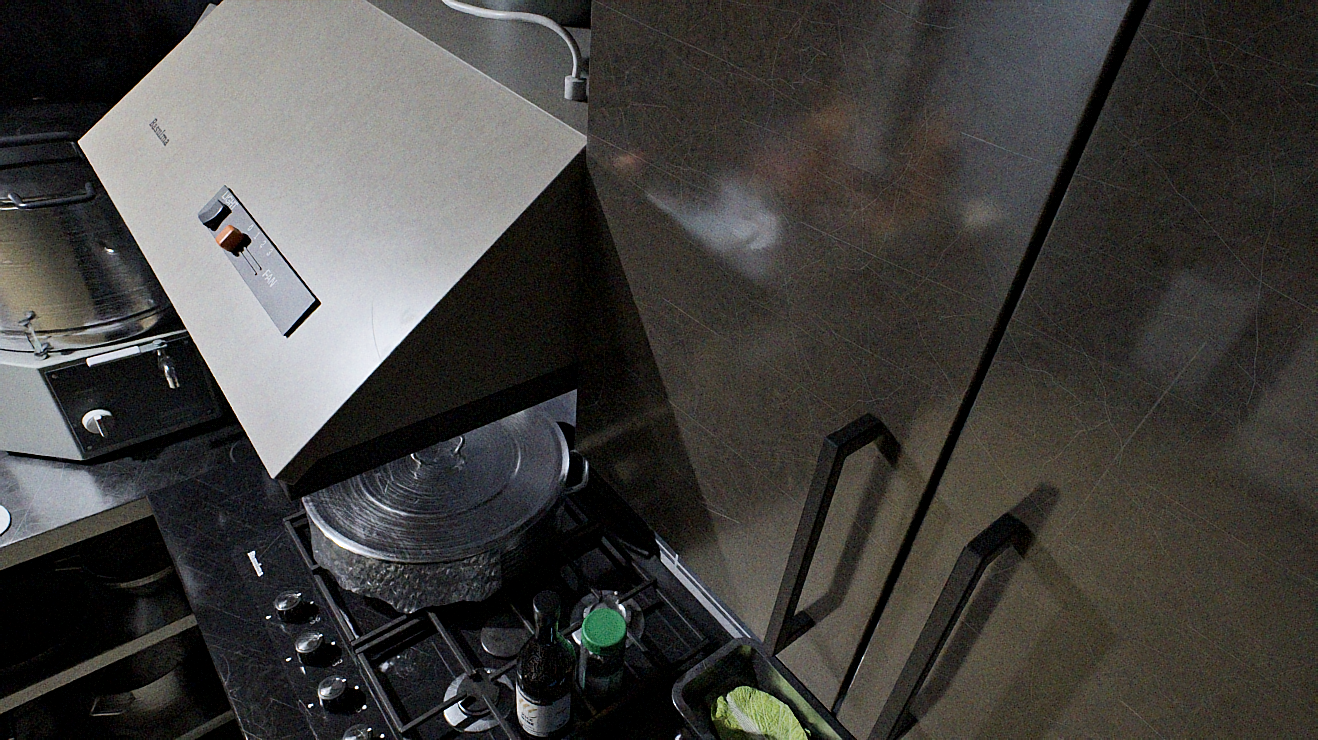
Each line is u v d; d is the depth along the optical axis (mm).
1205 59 236
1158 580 300
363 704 1044
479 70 591
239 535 1247
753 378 450
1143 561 303
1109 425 295
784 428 444
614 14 440
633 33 433
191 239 652
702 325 471
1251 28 225
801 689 1074
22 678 1376
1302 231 231
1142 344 276
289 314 550
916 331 351
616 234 511
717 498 520
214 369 561
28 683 1370
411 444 549
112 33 1425
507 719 1051
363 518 1102
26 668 1373
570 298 575
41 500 1271
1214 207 246
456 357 534
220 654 1086
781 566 489
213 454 1390
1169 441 280
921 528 387
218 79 762
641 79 440
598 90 475
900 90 317
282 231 604
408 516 1112
